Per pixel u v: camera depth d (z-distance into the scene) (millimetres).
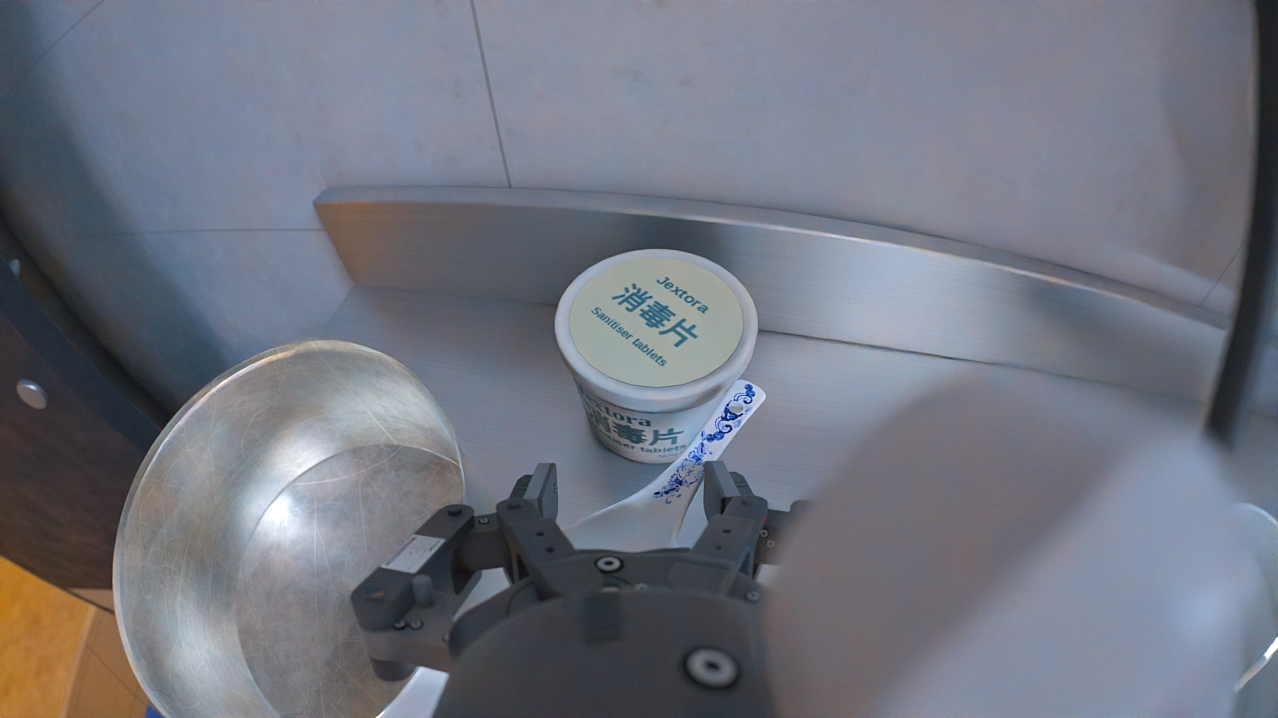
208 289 564
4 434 321
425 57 282
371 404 297
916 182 281
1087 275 278
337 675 238
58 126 350
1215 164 173
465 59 281
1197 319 247
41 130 355
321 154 358
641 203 332
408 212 365
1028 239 283
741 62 253
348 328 416
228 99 320
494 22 259
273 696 224
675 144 305
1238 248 201
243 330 629
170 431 223
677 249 344
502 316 413
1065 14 166
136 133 356
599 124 304
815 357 371
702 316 282
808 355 373
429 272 415
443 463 327
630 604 70
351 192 373
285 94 314
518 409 357
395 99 310
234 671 217
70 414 344
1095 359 316
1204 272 233
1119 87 180
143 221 474
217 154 370
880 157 276
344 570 280
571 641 63
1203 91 146
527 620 72
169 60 286
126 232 502
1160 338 275
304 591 270
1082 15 161
